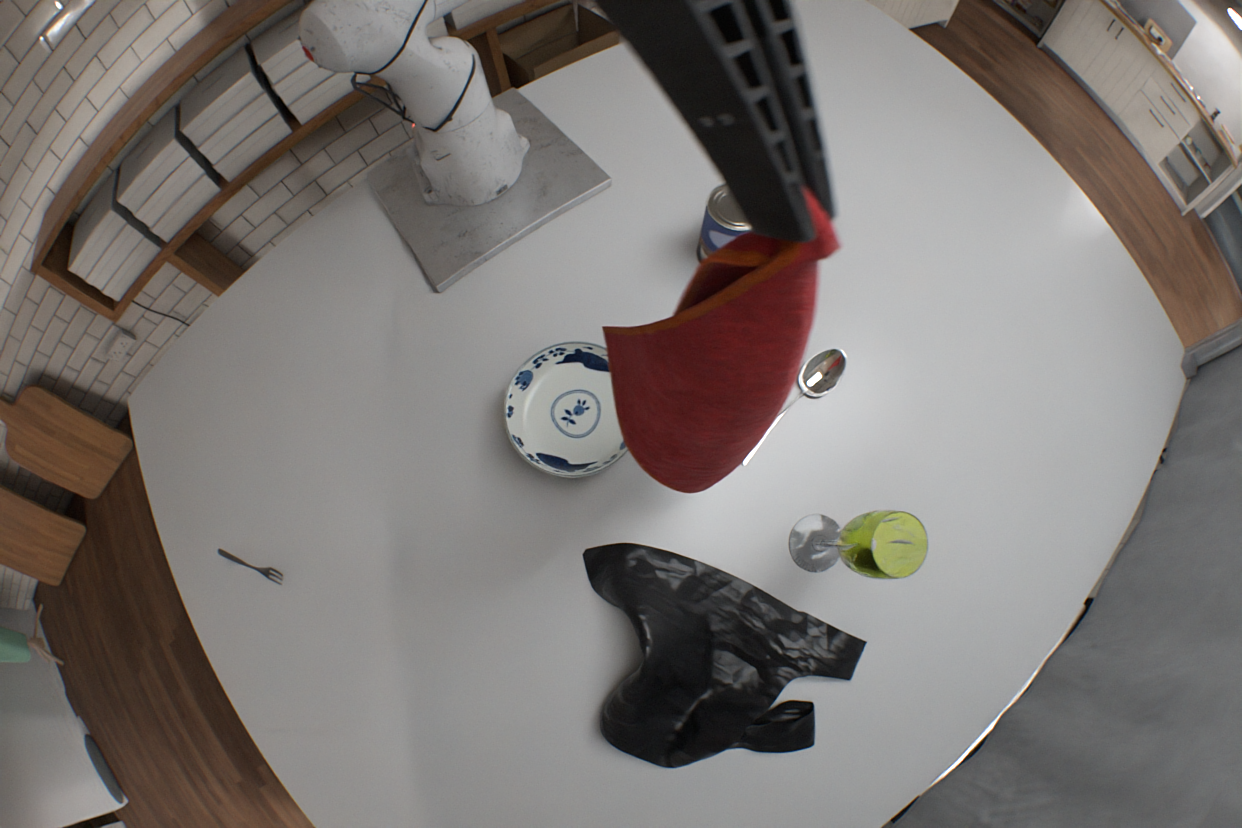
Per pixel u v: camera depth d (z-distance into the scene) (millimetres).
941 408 607
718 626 542
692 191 684
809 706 516
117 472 1388
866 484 584
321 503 575
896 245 668
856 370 619
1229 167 1037
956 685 518
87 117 502
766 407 214
